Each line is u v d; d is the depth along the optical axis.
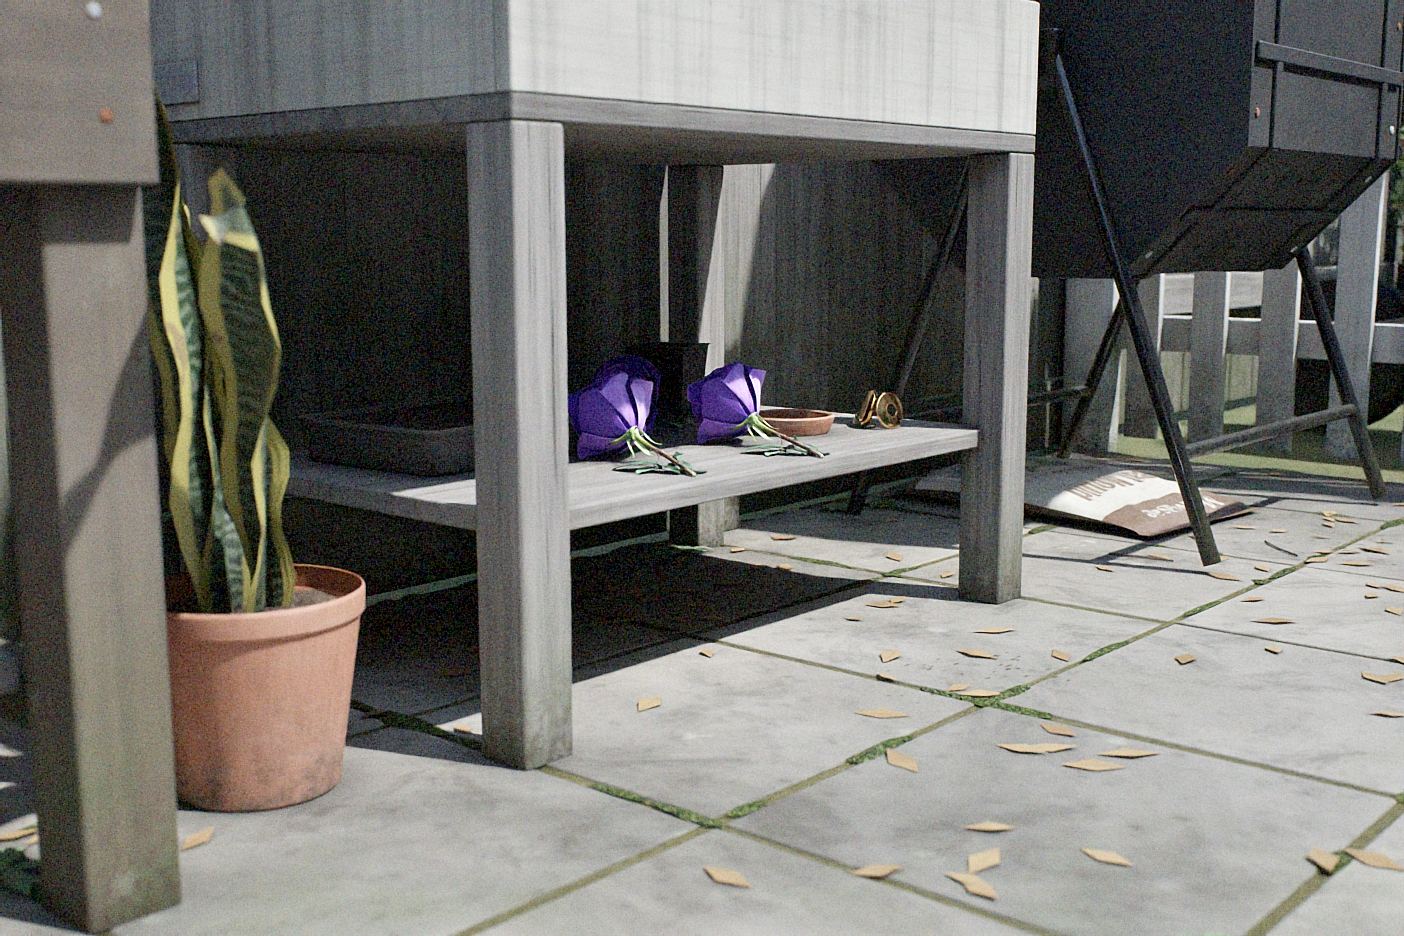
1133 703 1.536
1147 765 1.359
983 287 1.900
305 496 1.575
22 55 0.920
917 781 1.322
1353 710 1.511
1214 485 2.824
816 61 1.554
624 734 1.448
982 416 1.922
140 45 0.974
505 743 1.363
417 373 1.975
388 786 1.316
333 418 1.681
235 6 1.502
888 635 1.796
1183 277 3.556
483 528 1.348
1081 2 2.175
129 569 1.032
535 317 1.304
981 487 1.936
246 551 1.259
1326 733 1.443
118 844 1.047
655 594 2.001
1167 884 1.114
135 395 1.023
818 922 1.056
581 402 1.662
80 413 0.996
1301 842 1.189
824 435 1.875
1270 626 1.828
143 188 1.190
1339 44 2.265
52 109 0.936
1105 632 1.808
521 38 1.261
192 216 1.605
